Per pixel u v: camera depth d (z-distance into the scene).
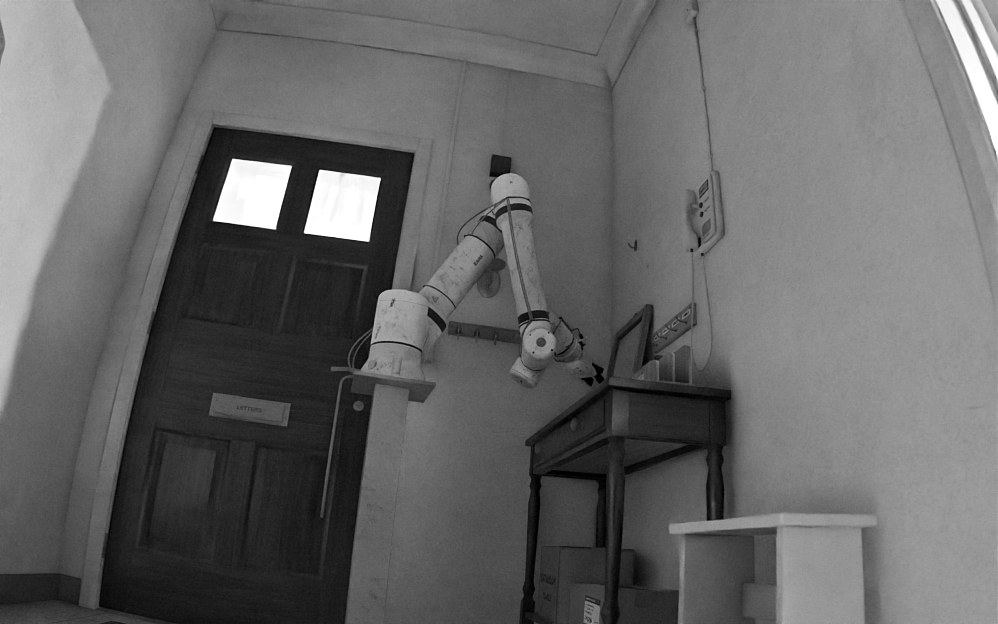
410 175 2.747
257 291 2.428
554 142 2.949
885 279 1.058
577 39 2.963
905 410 0.964
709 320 1.767
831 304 1.215
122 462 2.082
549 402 2.499
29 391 1.687
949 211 0.908
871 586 0.958
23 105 1.431
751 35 1.673
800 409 1.274
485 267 2.191
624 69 2.960
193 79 2.673
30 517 1.701
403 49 2.967
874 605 0.939
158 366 2.233
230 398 2.247
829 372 1.193
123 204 2.217
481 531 2.273
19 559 1.616
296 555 2.116
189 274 2.381
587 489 2.406
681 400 1.532
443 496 2.291
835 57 1.260
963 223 0.875
